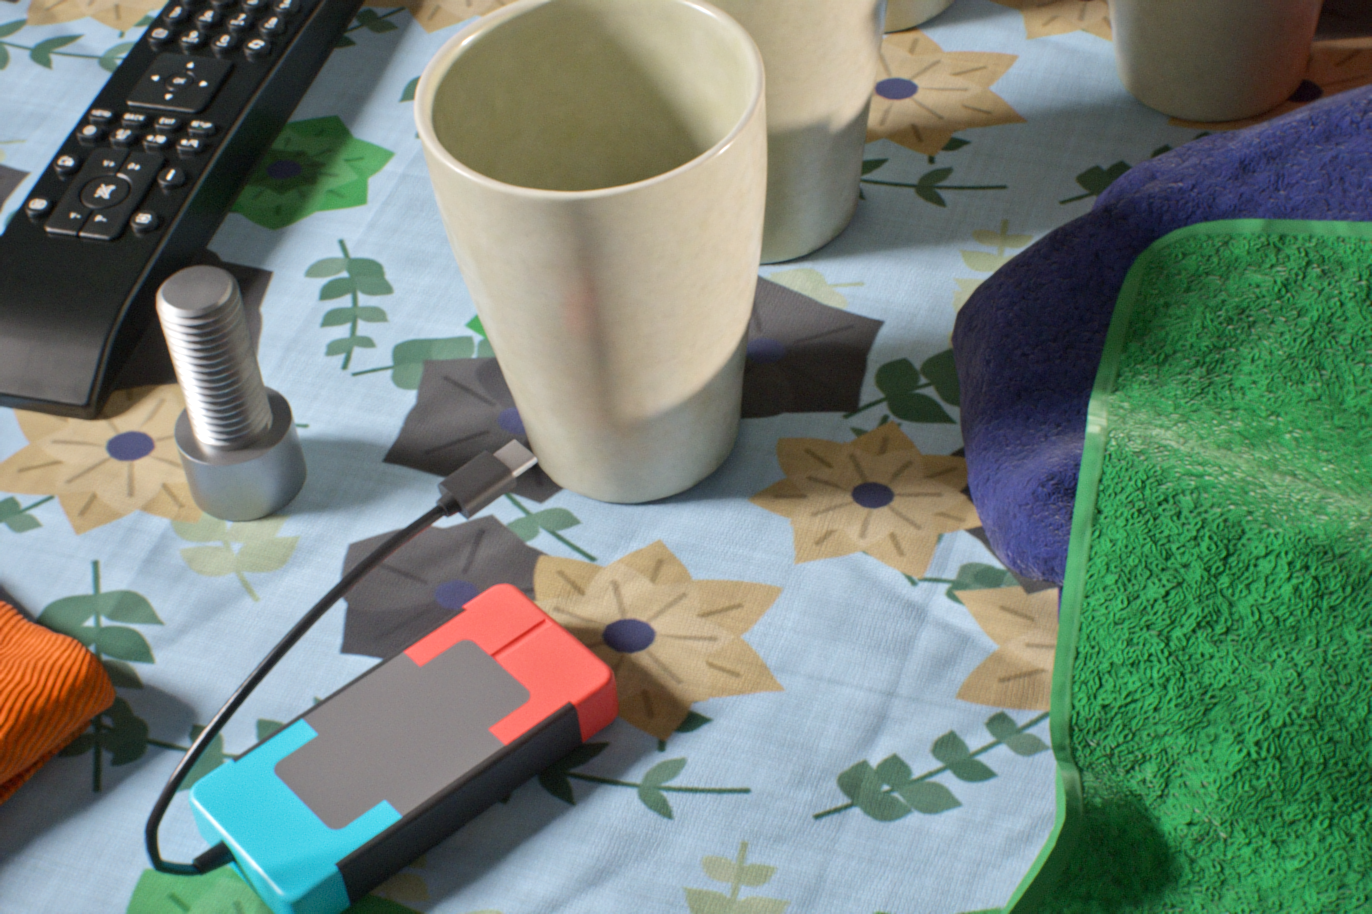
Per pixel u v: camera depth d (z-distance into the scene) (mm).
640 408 632
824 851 582
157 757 617
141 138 753
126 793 610
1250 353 616
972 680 613
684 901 575
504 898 580
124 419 701
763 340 702
